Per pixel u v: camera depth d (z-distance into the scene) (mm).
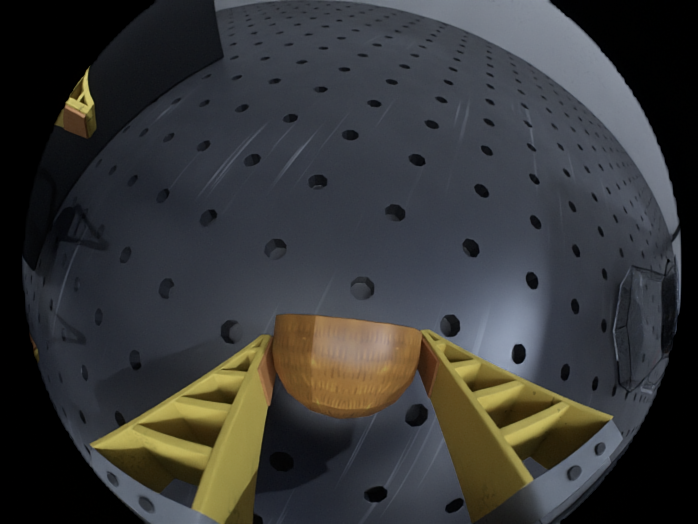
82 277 115
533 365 121
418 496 93
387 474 98
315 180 159
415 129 177
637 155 273
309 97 184
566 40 193
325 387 67
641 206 218
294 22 276
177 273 125
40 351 71
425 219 148
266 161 156
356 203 148
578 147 217
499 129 193
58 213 130
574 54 214
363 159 161
